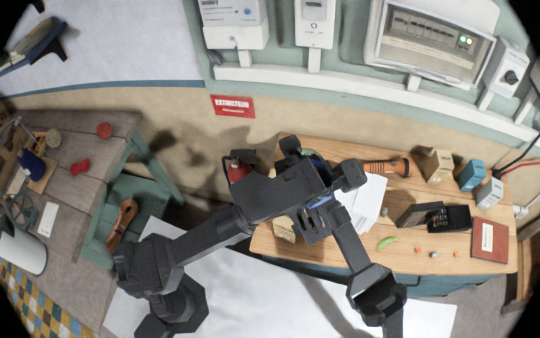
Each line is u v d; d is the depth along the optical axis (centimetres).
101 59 79.8
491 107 56.4
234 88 80.5
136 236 134.4
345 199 63.3
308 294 73.2
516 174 76.3
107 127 93.4
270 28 59.7
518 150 66.1
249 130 100.0
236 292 75.0
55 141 93.7
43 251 143.1
